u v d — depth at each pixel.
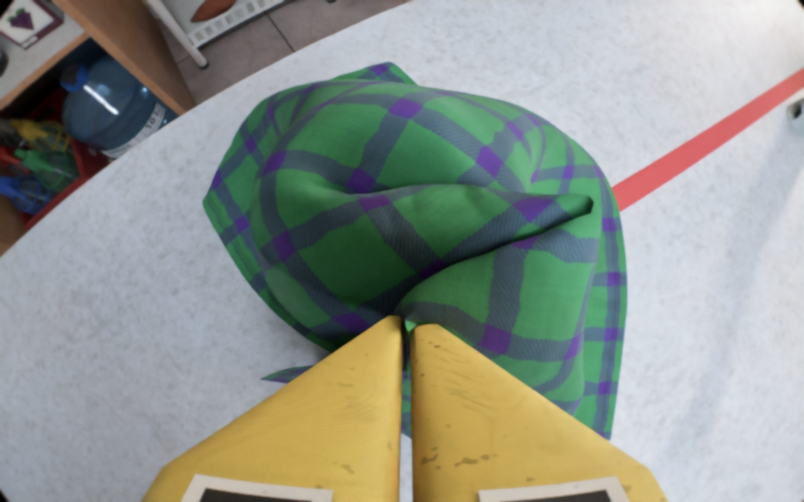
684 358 0.241
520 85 0.268
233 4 0.992
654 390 0.238
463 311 0.110
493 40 0.274
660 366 0.241
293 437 0.060
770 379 0.236
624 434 0.235
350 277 0.134
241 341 0.246
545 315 0.118
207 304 0.249
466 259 0.127
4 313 0.248
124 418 0.238
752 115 0.266
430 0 0.279
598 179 0.249
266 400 0.072
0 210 0.794
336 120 0.151
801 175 0.259
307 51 0.273
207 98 1.055
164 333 0.246
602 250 0.250
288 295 0.148
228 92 0.270
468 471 0.053
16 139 0.824
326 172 0.154
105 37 0.547
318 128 0.151
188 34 0.912
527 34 0.274
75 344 0.245
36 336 0.246
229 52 1.077
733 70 0.273
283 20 1.090
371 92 0.159
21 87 0.513
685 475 0.228
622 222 0.254
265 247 0.148
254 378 0.242
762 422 0.232
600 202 0.250
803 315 0.243
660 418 0.236
